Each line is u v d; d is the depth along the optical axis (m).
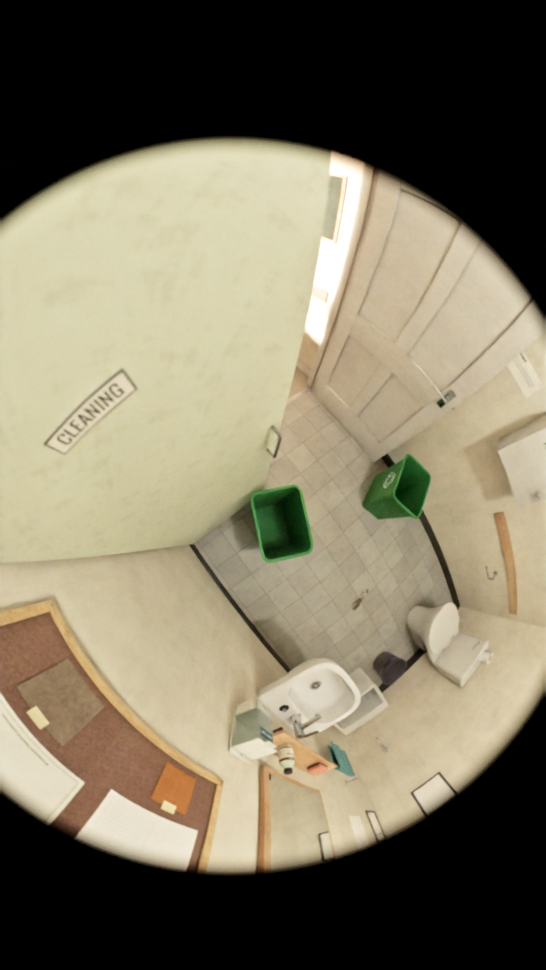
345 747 0.783
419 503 1.088
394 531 1.509
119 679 0.310
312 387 1.727
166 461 0.371
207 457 0.469
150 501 0.469
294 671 0.728
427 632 0.978
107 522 0.405
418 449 1.150
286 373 0.344
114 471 0.290
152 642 0.502
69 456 0.200
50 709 0.129
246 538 1.623
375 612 1.426
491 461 0.554
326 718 0.655
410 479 1.271
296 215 0.055
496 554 0.658
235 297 0.149
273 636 1.491
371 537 1.527
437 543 1.352
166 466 0.386
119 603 0.502
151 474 0.374
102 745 0.142
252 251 0.098
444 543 1.265
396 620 1.383
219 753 0.297
